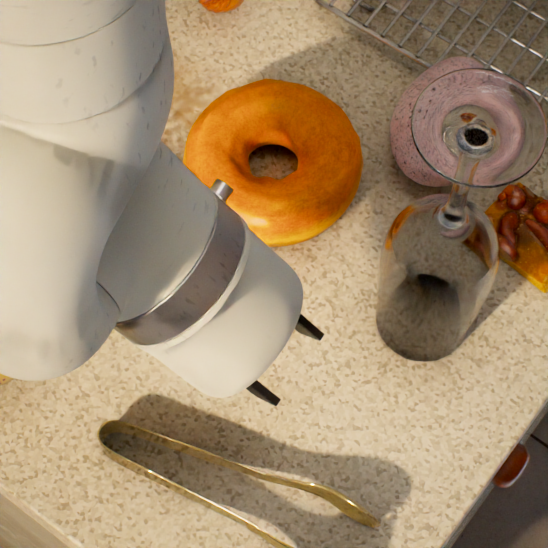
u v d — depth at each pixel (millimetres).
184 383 786
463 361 795
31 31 431
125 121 499
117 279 599
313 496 762
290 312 675
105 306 595
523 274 814
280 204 791
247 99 818
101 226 513
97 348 604
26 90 463
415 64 873
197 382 671
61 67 451
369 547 751
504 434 778
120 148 507
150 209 606
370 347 797
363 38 880
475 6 891
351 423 779
